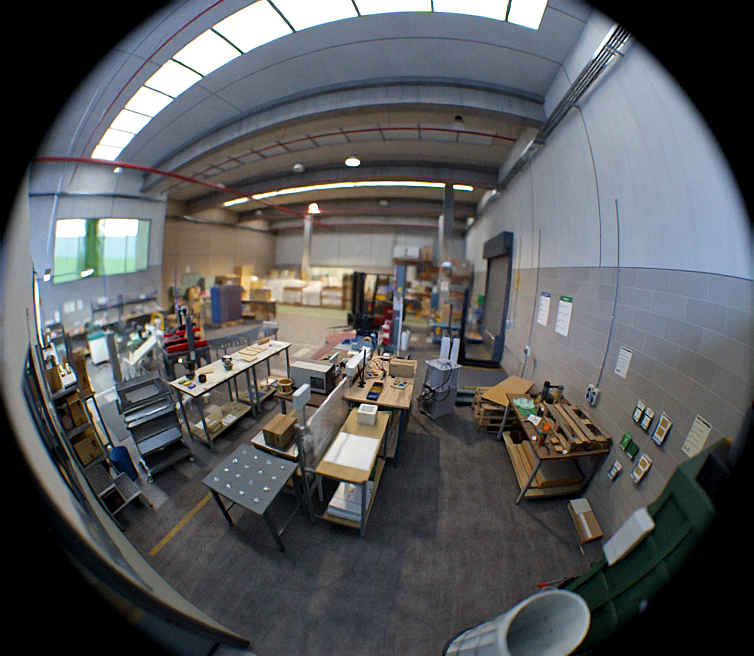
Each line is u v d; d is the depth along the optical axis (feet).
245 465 5.249
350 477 5.009
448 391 12.291
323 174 25.856
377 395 8.586
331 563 4.426
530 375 13.876
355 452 5.919
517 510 5.997
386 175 24.572
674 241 2.739
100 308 14.168
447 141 18.071
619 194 4.936
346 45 6.684
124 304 17.694
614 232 5.778
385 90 10.431
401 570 4.323
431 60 7.689
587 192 7.105
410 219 50.393
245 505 4.006
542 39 3.293
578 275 8.864
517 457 8.063
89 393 4.446
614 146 4.203
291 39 5.544
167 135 10.898
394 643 2.017
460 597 3.242
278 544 4.405
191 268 35.537
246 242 49.868
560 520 4.977
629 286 5.242
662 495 1.090
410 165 23.710
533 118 8.765
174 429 6.995
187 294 34.903
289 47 6.185
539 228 13.174
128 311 18.407
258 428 10.171
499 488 7.218
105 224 12.708
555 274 11.315
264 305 34.717
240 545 4.277
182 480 5.825
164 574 2.052
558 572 3.027
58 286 7.809
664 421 2.872
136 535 2.637
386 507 6.708
